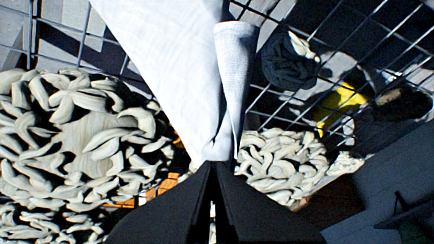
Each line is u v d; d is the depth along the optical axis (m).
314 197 1.596
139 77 1.471
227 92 0.144
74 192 0.413
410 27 1.433
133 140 0.342
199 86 0.157
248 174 0.453
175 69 0.168
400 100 0.442
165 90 0.169
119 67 1.402
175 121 0.161
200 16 0.178
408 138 1.679
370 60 1.594
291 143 0.433
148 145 0.366
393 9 1.358
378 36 1.478
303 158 0.477
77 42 1.262
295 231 0.067
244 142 0.439
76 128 0.318
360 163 0.591
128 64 1.396
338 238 1.954
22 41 1.042
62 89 0.297
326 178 0.719
